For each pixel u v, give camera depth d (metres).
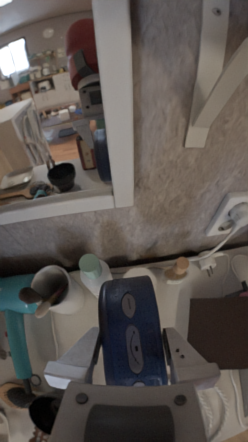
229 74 0.076
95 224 0.272
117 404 0.056
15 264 0.366
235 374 0.232
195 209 0.268
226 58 0.087
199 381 0.073
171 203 0.250
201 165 0.193
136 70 0.103
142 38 0.080
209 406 0.203
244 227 0.345
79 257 0.365
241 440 0.177
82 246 0.326
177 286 0.351
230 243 0.409
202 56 0.087
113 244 0.333
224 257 0.379
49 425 0.170
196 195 0.240
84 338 0.116
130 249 0.359
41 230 0.267
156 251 0.383
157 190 0.224
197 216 0.286
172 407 0.053
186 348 0.101
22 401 0.205
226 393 0.212
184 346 0.103
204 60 0.090
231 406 0.192
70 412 0.050
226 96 0.098
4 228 0.248
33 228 0.260
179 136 0.159
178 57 0.092
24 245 0.300
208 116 0.126
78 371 0.083
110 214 0.256
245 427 0.147
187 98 0.124
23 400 0.206
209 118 0.129
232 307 0.273
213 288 0.341
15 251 0.315
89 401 0.057
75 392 0.062
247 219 0.239
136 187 0.216
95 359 0.099
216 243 0.394
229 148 0.172
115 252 0.363
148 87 0.116
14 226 0.249
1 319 0.316
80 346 0.107
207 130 0.149
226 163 0.191
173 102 0.128
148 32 0.075
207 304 0.299
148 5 0.055
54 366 0.084
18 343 0.244
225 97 0.100
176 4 0.052
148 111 0.135
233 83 0.083
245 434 0.188
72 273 0.373
